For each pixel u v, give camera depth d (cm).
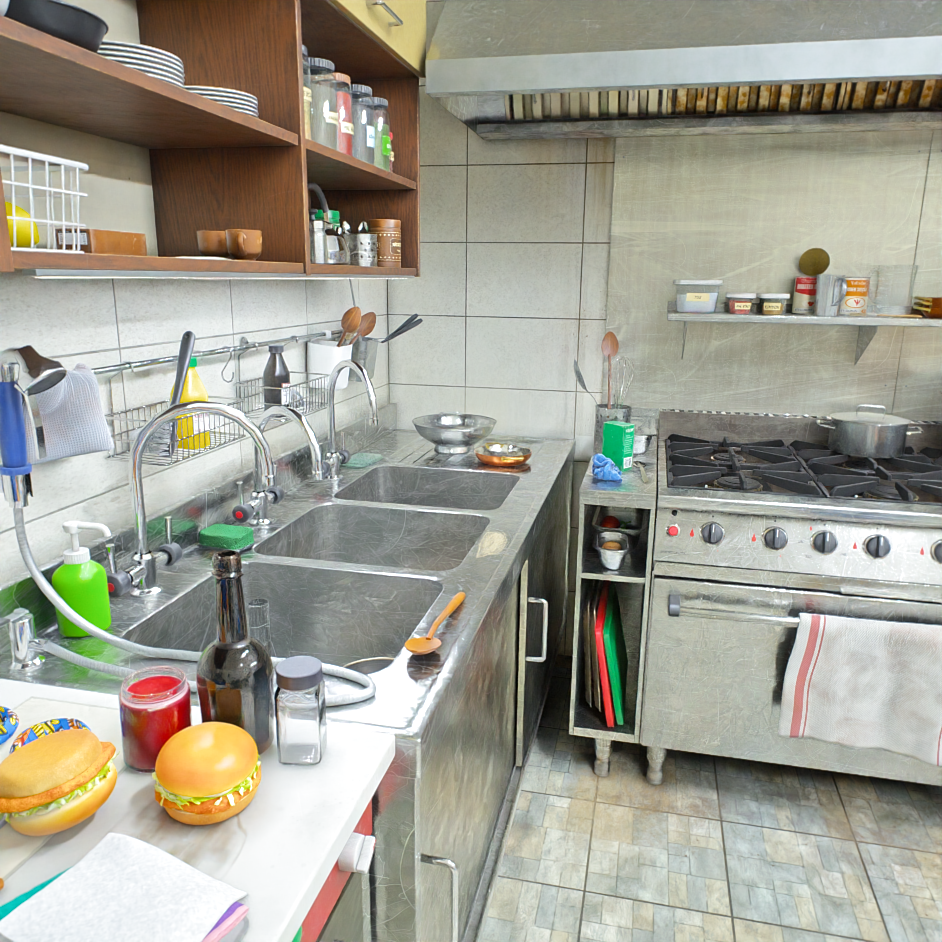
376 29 164.5
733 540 196.2
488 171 262.1
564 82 186.2
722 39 178.5
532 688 211.0
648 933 172.4
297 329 211.4
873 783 225.0
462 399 283.1
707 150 245.5
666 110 239.9
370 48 173.9
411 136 202.9
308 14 151.8
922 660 182.9
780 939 171.3
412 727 97.4
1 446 108.0
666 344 262.3
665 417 260.3
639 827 205.7
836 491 193.7
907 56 170.1
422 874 115.1
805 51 174.0
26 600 118.6
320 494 201.7
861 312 237.2
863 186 238.5
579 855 195.4
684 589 199.5
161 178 145.8
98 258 91.2
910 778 198.5
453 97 217.8
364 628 152.2
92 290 133.7
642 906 179.8
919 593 187.7
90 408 121.3
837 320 228.2
